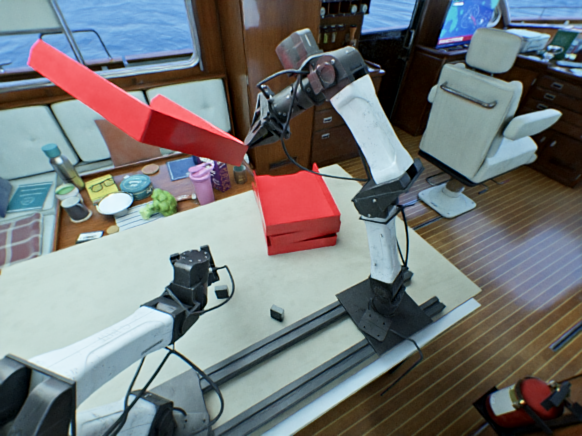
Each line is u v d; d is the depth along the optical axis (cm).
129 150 202.8
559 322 174.1
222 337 75.8
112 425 34.6
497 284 193.2
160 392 62.3
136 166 163.3
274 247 93.2
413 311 77.0
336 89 46.3
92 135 200.2
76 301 82.7
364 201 54.4
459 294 86.1
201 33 202.9
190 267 49.5
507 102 148.5
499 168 190.2
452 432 133.9
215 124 236.5
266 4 167.2
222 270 91.3
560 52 260.1
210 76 218.5
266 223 92.2
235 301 83.4
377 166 50.1
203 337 75.7
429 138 207.8
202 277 52.7
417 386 147.7
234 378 68.7
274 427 62.0
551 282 195.0
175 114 67.9
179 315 46.4
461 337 166.6
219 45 213.3
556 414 82.6
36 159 192.3
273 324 78.5
